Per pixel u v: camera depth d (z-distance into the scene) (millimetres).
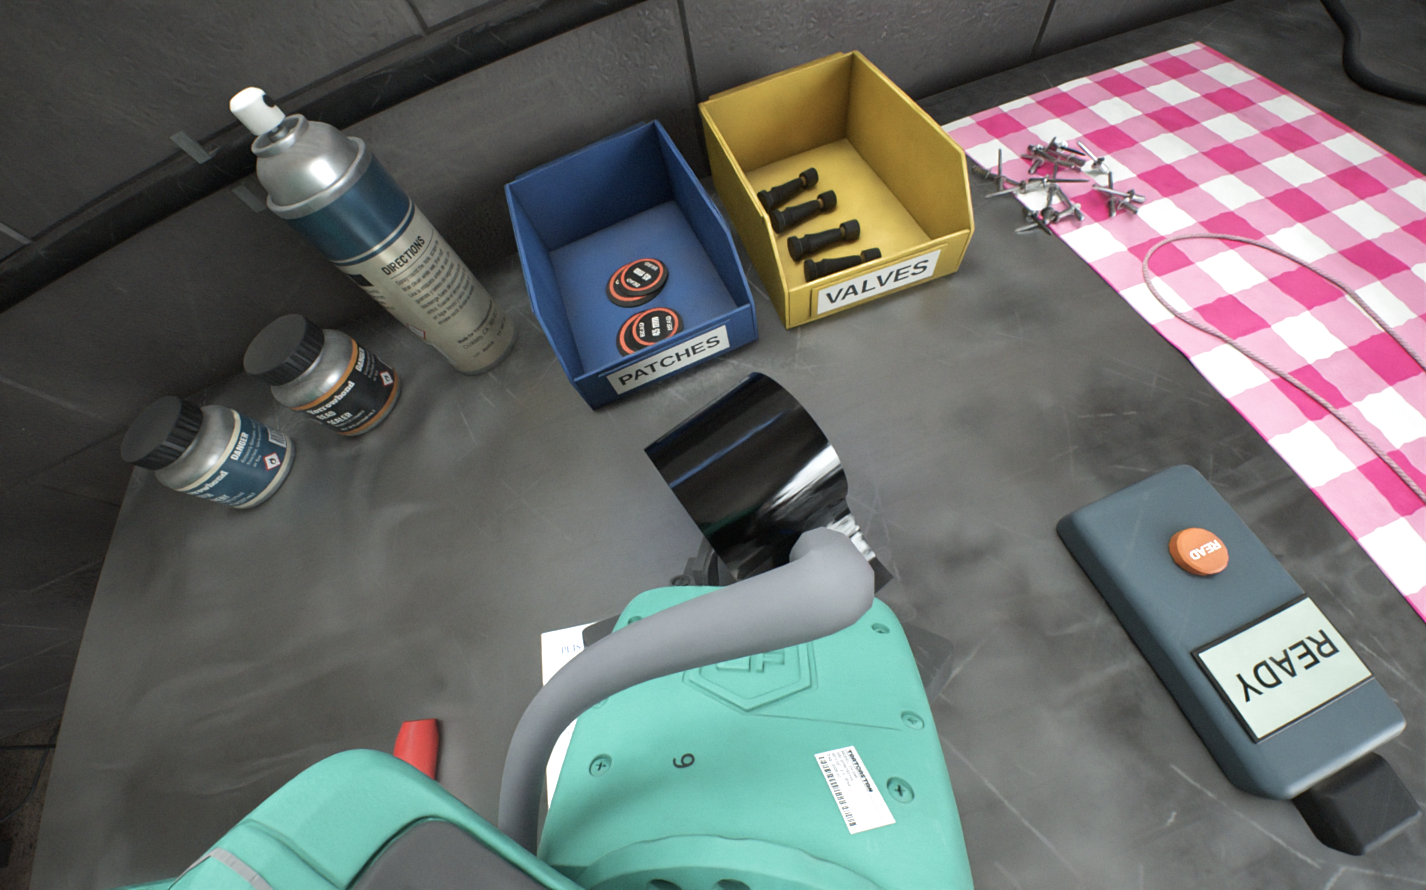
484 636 276
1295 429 236
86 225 289
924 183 325
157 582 347
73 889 250
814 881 67
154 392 483
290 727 273
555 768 237
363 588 307
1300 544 213
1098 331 287
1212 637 184
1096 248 314
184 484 312
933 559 247
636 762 99
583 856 82
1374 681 165
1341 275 267
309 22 288
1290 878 163
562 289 397
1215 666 178
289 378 310
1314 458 228
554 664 261
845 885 68
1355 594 199
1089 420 263
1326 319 258
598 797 92
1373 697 162
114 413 486
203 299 419
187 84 290
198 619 323
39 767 1213
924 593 241
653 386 335
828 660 125
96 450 518
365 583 309
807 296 308
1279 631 178
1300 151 318
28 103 262
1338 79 345
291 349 304
